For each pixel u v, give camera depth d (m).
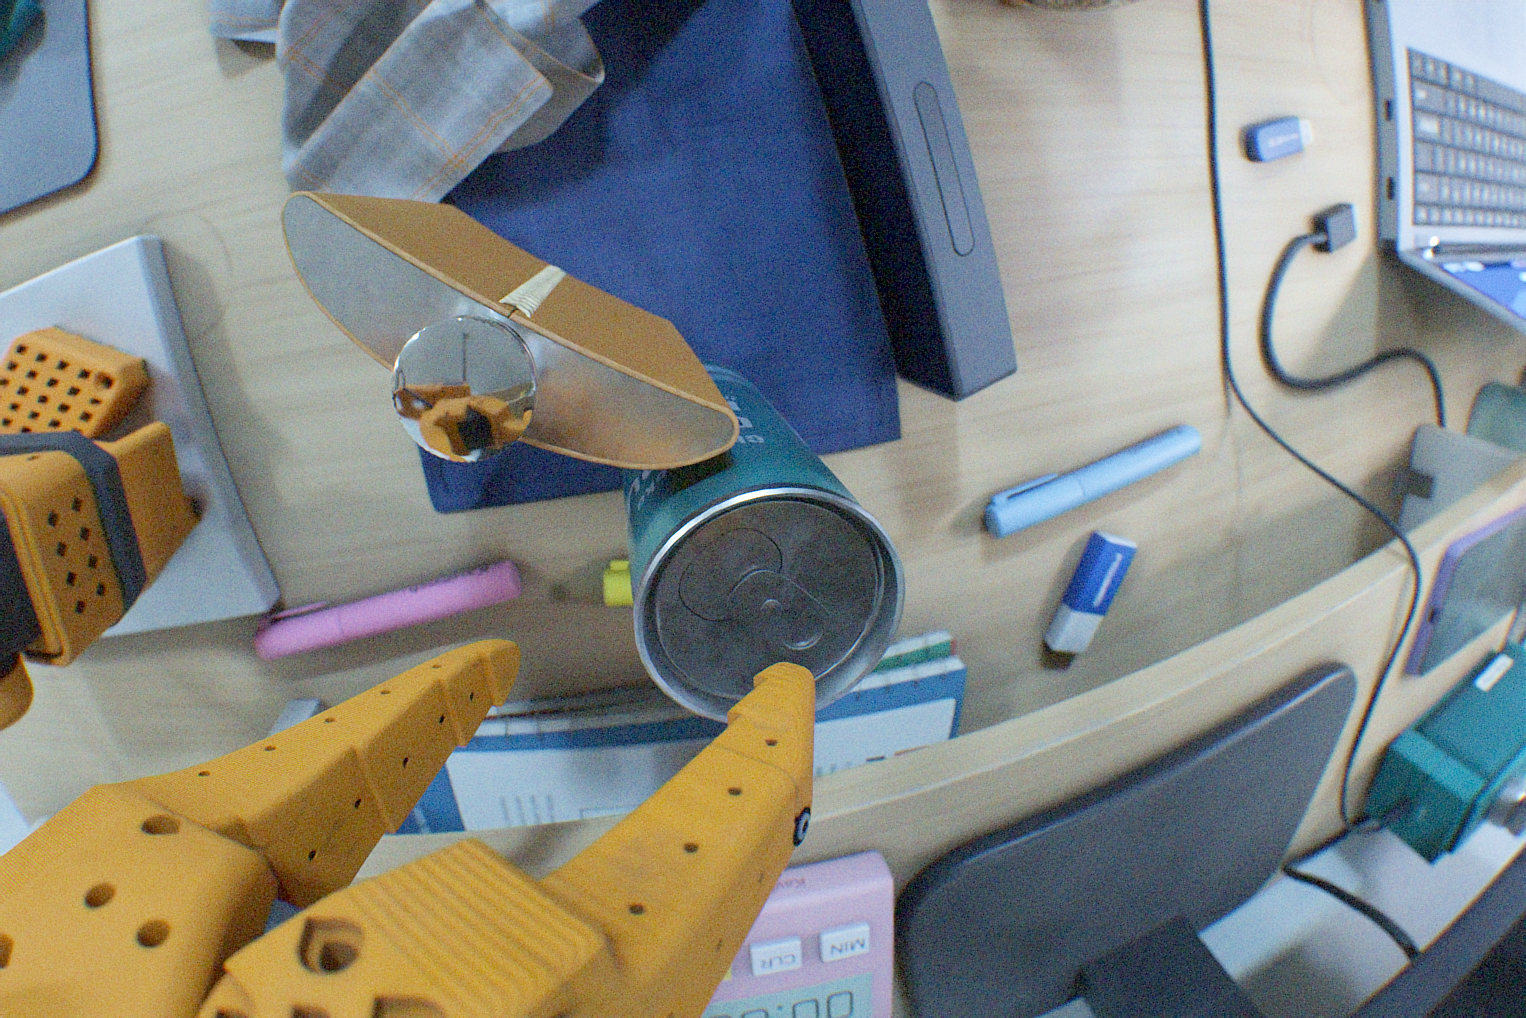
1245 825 0.204
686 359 0.166
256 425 0.232
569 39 0.220
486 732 0.239
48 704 0.236
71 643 0.122
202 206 0.213
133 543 0.153
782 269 0.249
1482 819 0.188
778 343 0.254
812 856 0.179
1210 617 0.325
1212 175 0.270
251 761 0.071
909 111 0.198
